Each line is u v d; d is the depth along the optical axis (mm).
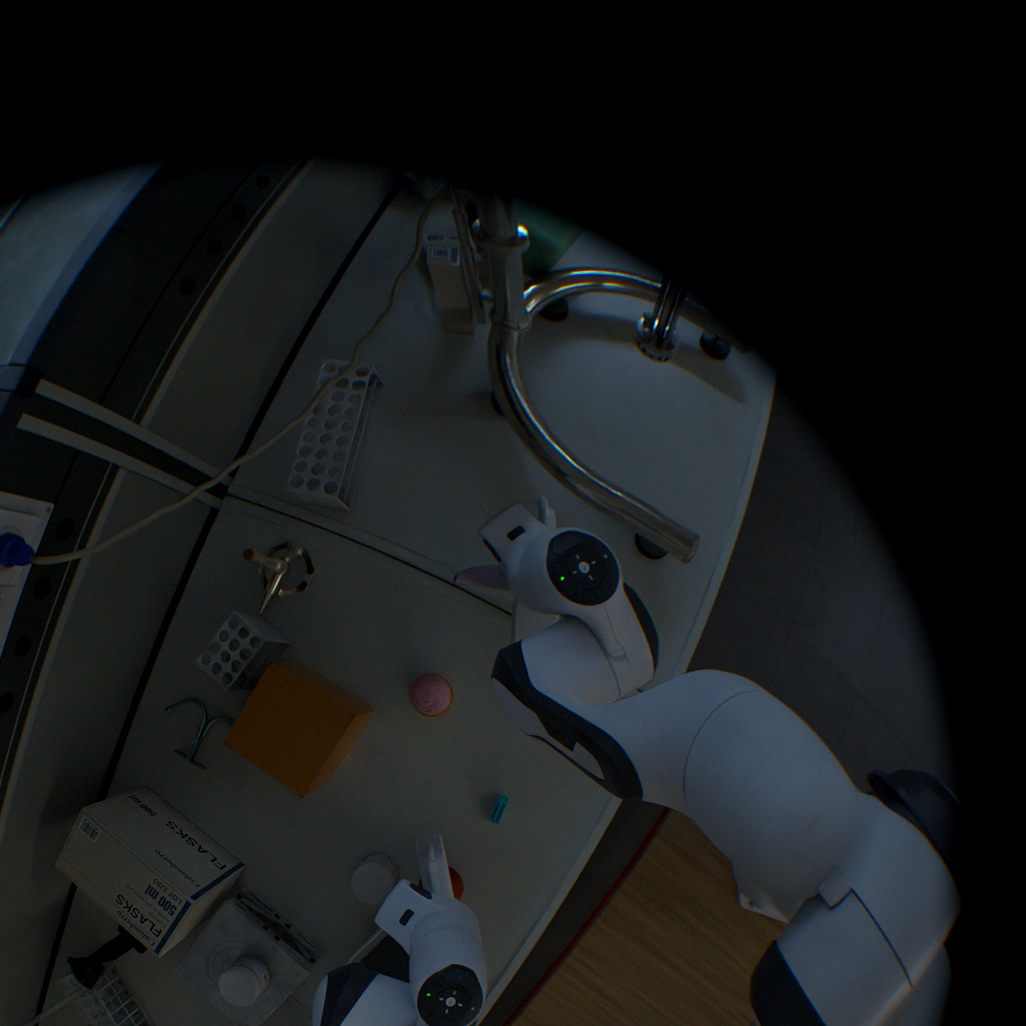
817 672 1274
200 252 491
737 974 804
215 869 1006
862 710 1223
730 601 1347
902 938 204
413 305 718
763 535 1234
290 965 995
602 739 417
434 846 815
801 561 1198
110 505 707
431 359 745
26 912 1088
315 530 890
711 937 812
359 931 1033
